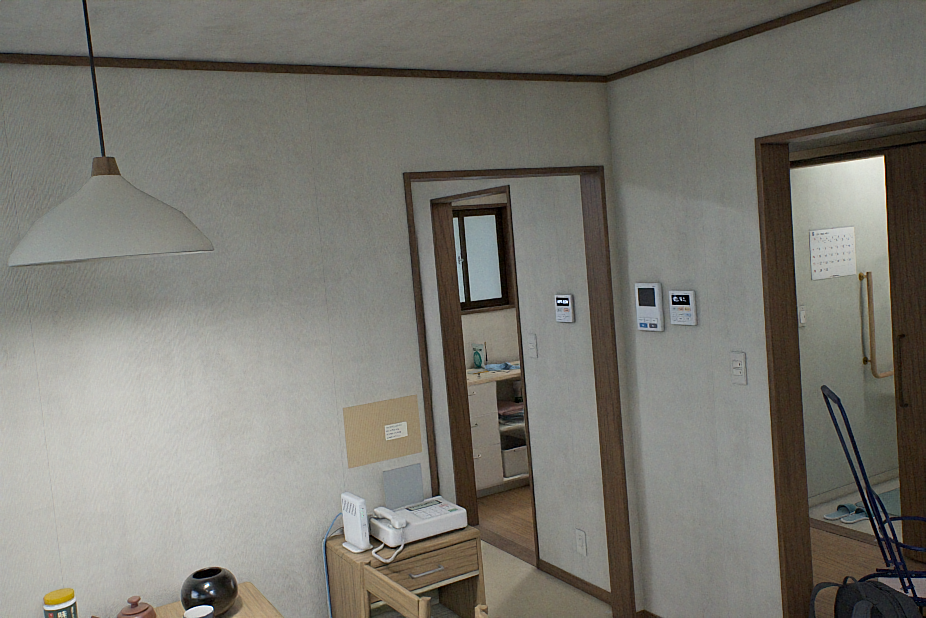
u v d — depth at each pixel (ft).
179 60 8.712
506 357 20.829
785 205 9.771
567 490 13.551
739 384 10.220
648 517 11.932
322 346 9.618
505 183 14.086
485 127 10.665
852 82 8.520
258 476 9.275
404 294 10.136
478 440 18.547
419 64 9.870
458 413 16.733
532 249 13.629
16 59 7.963
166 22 7.356
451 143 10.418
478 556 9.448
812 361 16.407
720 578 10.866
